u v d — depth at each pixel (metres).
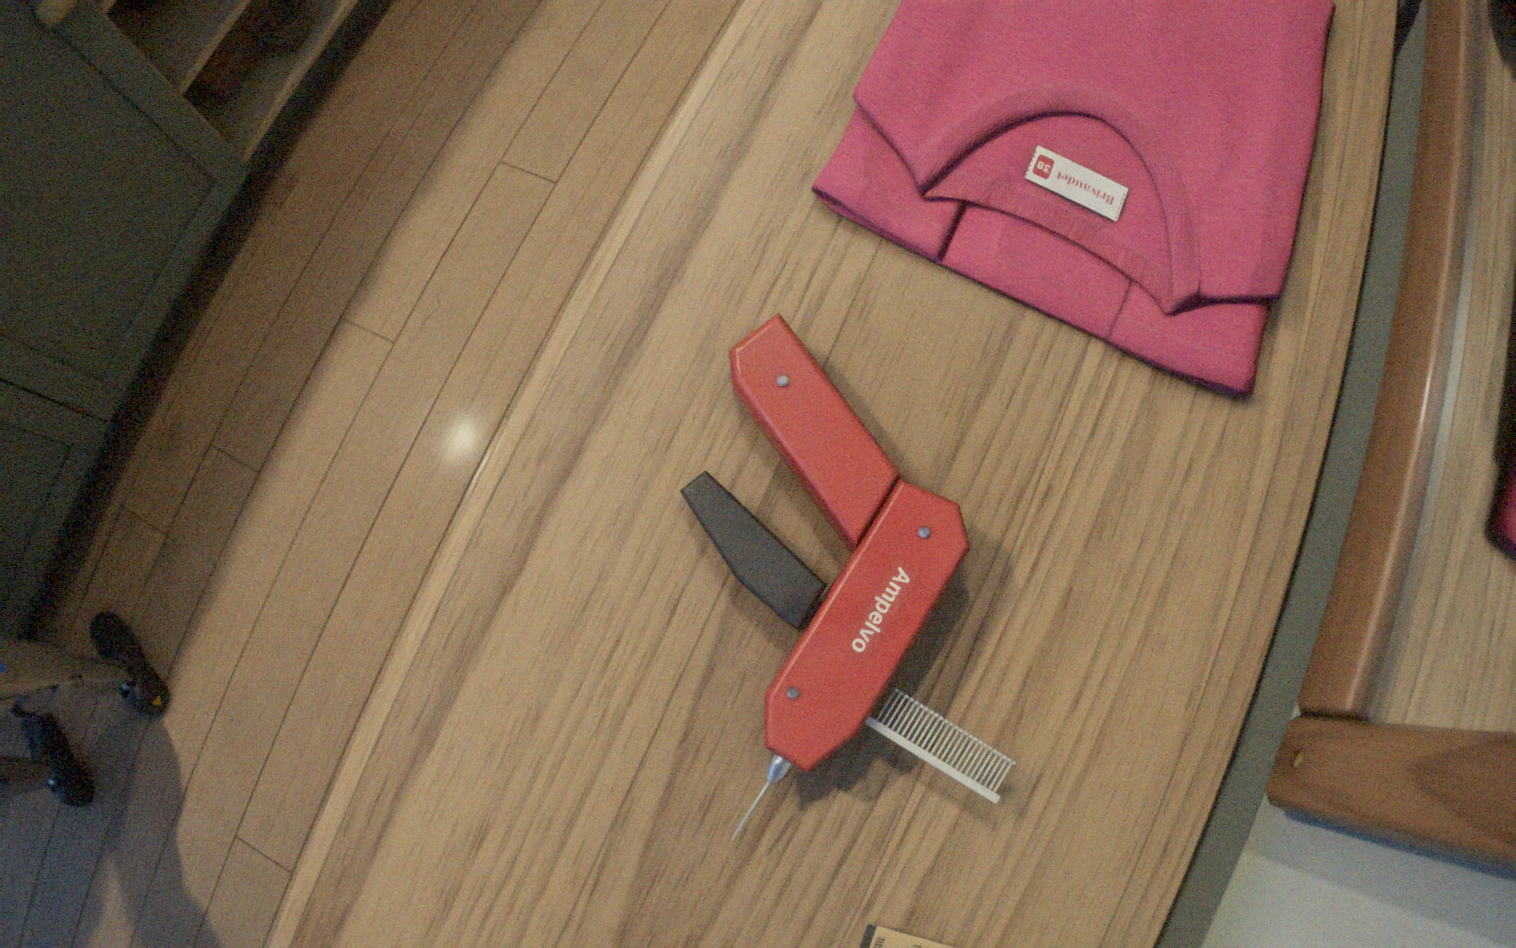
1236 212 0.356
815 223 0.364
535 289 1.335
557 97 1.406
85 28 0.851
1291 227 0.352
